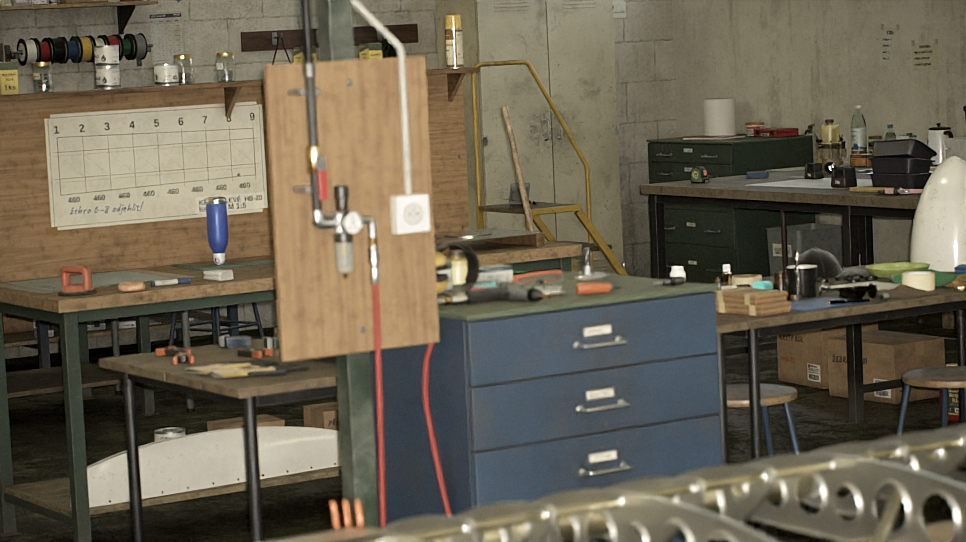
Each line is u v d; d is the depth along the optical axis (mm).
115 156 8672
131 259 8729
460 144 9430
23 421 10988
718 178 11059
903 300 7248
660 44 15361
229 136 8905
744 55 14833
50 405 11429
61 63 13113
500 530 4179
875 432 9668
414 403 5939
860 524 4341
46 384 10902
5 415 8435
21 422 10961
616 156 14671
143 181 8735
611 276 6392
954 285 7503
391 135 5535
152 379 6635
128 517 8679
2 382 8422
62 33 13243
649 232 15402
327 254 5466
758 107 14767
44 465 9824
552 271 6199
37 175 8522
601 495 4194
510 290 5934
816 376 10843
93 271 8655
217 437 8303
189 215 8839
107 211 8669
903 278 7471
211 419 10786
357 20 14201
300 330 5441
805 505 7521
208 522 8522
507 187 14272
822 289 7369
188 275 8397
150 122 8736
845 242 9814
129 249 8723
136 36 13307
